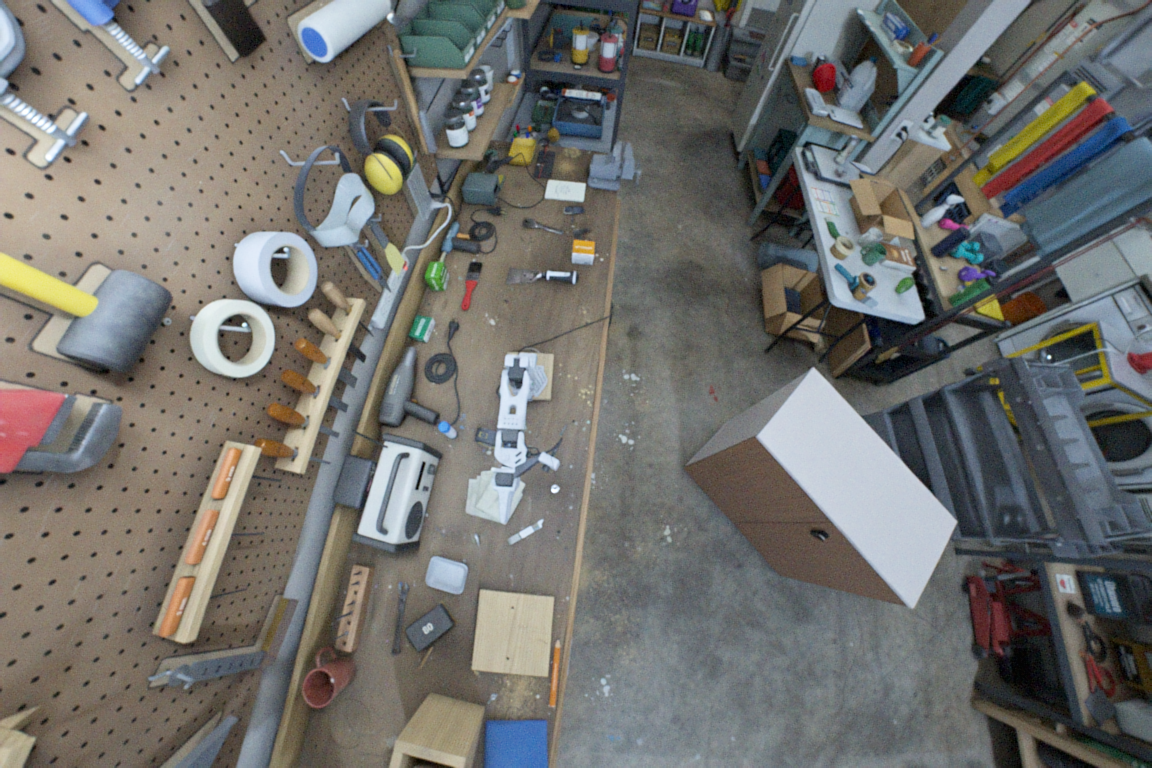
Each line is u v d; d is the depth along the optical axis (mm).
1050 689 1429
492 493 881
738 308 2277
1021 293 2358
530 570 837
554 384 1017
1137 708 1073
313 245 582
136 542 341
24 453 228
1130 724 1063
